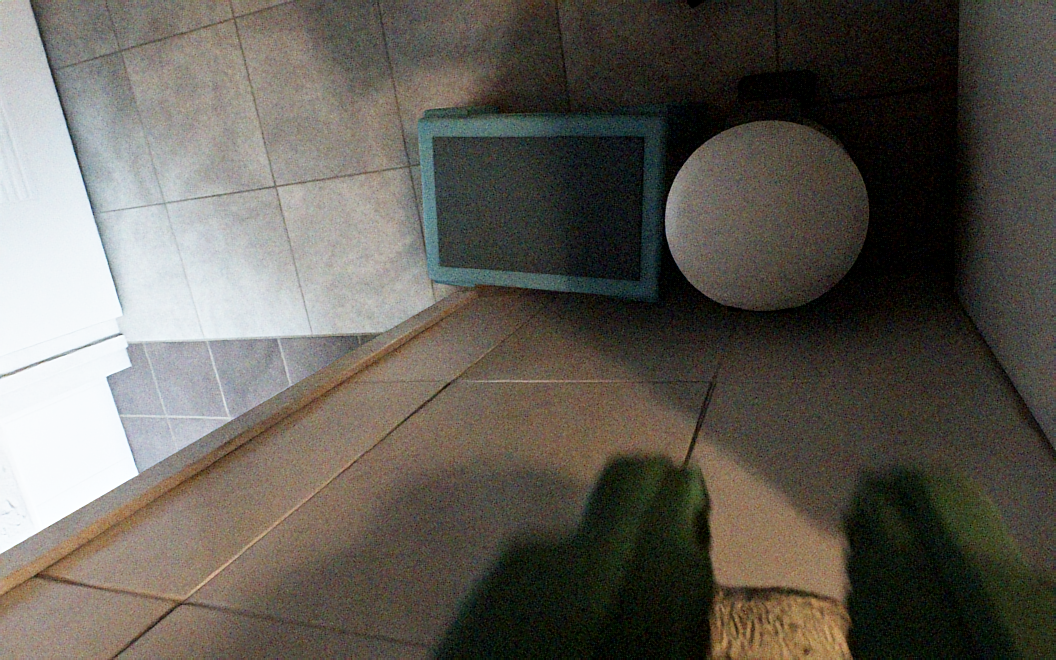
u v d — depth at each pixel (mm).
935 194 921
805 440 554
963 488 62
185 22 1288
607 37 1015
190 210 1430
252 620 442
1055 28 445
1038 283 499
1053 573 373
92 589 506
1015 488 451
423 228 1234
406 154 1201
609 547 55
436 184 964
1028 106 508
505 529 497
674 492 67
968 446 508
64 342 1513
